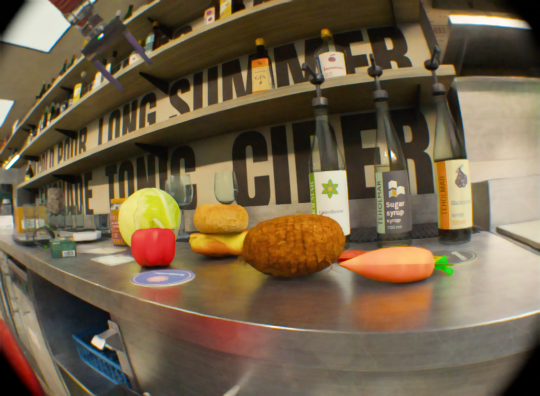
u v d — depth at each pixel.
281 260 0.341
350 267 0.292
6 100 1.904
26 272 0.676
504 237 0.381
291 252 0.338
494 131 0.627
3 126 2.499
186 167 1.146
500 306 0.156
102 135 1.449
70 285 0.381
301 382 0.227
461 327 0.152
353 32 0.844
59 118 1.323
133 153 1.224
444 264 0.273
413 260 0.267
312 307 0.252
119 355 0.385
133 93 1.244
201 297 0.300
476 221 0.570
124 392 0.391
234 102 0.766
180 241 0.809
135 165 1.296
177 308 0.263
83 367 0.621
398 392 0.186
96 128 1.487
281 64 0.963
